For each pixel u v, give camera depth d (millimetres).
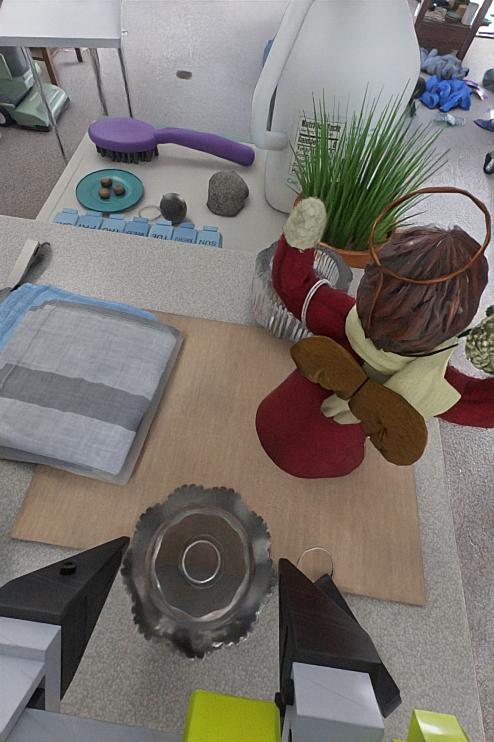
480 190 1920
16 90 1773
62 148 1414
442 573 207
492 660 946
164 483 215
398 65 341
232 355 260
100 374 225
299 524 210
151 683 175
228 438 231
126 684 174
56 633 107
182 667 178
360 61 338
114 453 203
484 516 1119
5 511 205
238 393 246
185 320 272
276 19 2775
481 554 1067
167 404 239
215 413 238
